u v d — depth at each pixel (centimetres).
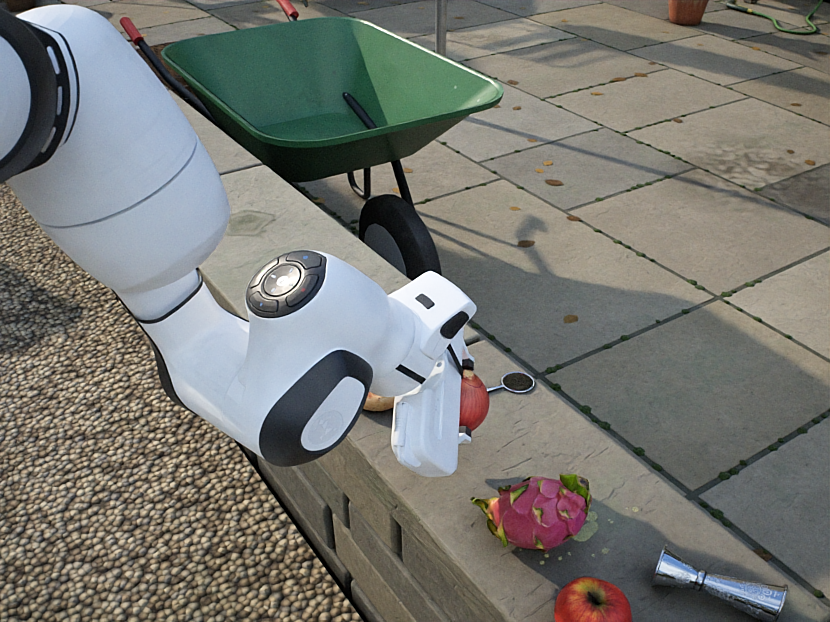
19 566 132.4
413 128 180.5
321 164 184.0
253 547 136.7
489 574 79.6
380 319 66.1
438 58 208.1
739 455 167.1
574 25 427.4
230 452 155.2
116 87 42.8
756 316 208.1
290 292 61.4
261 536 138.6
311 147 169.5
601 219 251.3
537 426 96.9
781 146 297.5
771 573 79.2
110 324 189.9
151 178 45.5
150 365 177.2
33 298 199.1
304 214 141.2
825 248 236.7
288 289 61.6
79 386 171.4
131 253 47.5
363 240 206.2
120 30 427.5
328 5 462.9
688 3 419.3
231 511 143.2
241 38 229.0
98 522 140.9
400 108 220.2
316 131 227.3
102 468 151.7
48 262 213.1
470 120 318.4
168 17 446.5
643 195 264.6
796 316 208.0
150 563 133.8
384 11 451.3
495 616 77.7
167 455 154.6
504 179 275.2
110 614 125.4
